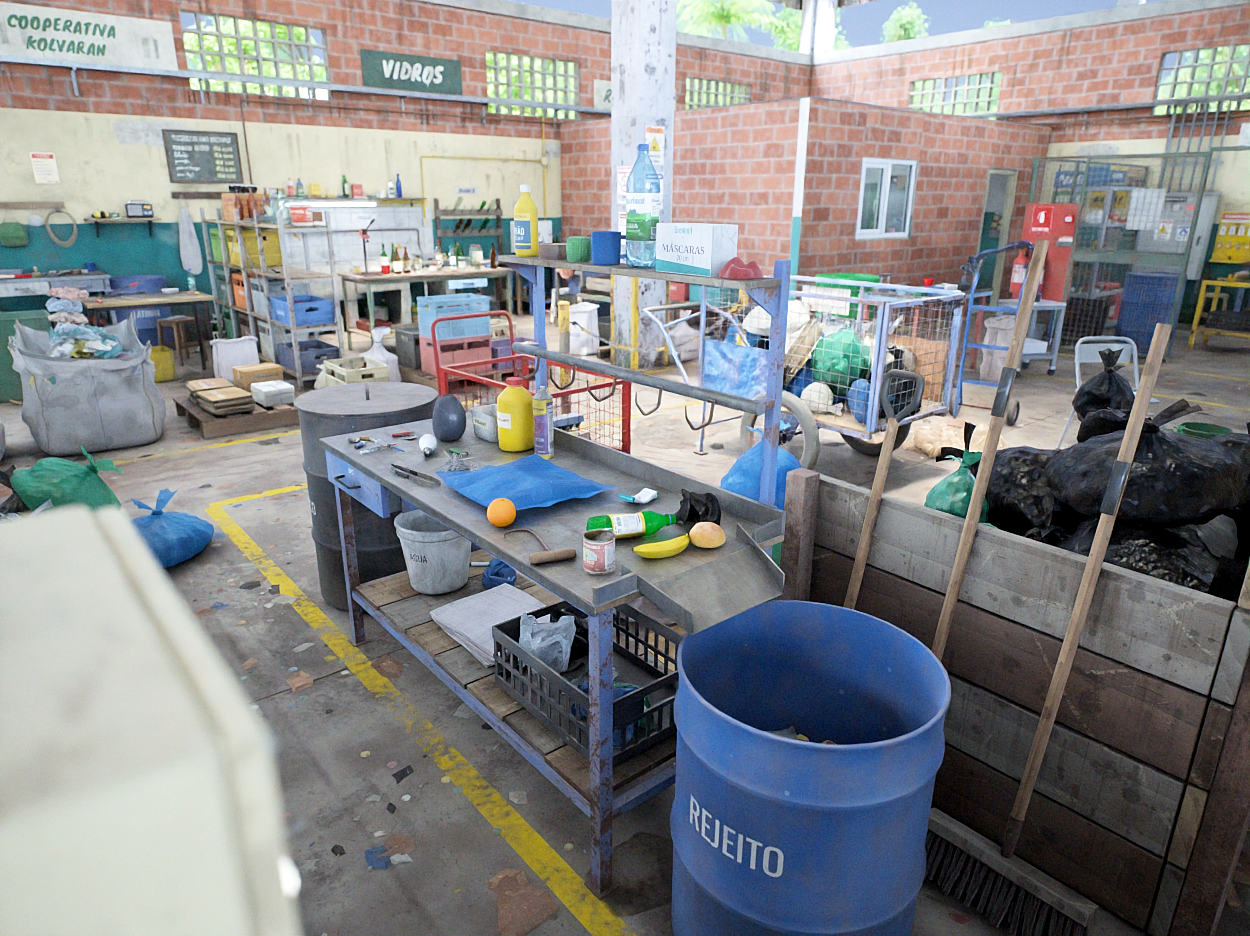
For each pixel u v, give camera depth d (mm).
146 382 5510
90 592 385
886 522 2217
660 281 7953
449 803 2298
